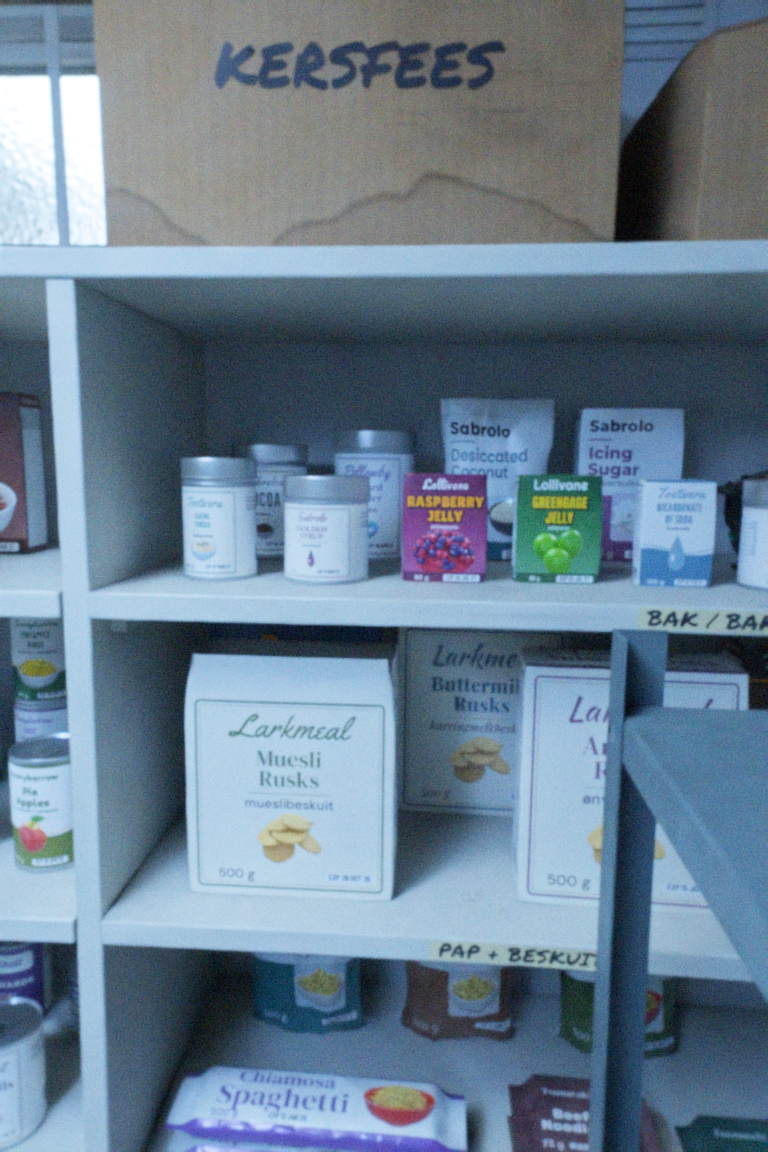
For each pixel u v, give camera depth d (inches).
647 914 21.76
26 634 35.13
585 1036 36.79
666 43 34.52
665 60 34.76
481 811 34.87
